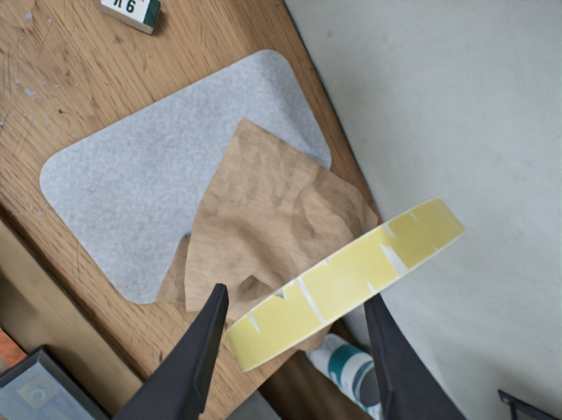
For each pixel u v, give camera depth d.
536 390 0.435
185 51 0.335
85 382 0.298
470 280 0.415
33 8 0.275
